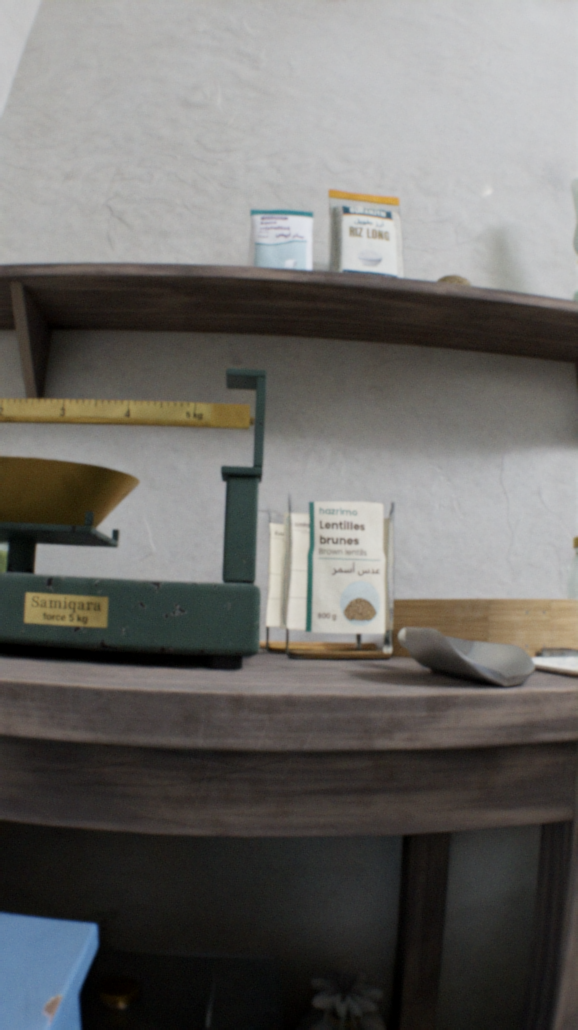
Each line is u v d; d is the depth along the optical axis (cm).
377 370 103.1
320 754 42.2
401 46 115.8
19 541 63.0
